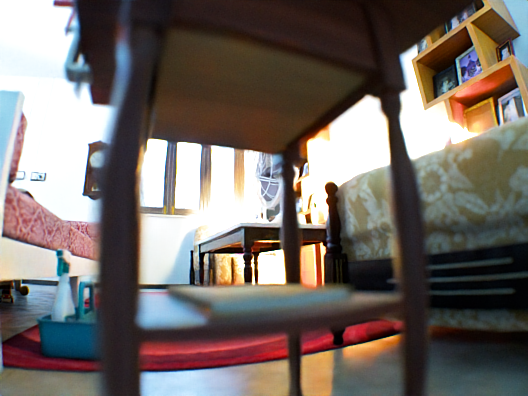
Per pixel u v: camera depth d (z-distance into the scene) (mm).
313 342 887
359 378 558
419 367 241
